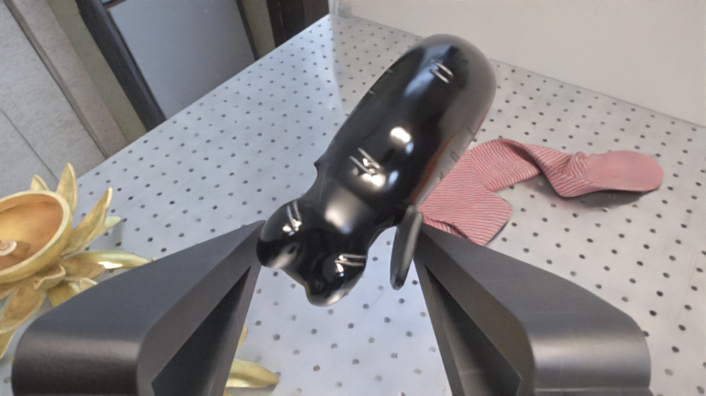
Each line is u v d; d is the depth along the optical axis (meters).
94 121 1.339
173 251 0.496
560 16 0.607
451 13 0.705
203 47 1.374
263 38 1.630
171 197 0.550
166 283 0.089
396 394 0.384
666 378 0.382
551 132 0.593
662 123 0.593
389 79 0.135
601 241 0.476
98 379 0.068
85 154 1.377
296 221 0.118
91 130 1.360
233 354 0.117
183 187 0.560
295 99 0.669
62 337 0.069
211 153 0.599
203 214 0.529
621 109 0.616
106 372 0.068
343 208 0.117
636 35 0.566
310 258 0.121
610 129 0.591
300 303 0.446
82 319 0.073
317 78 0.702
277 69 0.725
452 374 0.111
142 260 0.477
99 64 1.292
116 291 0.084
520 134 0.593
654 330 0.410
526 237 0.484
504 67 0.696
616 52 0.593
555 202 0.514
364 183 0.120
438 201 0.515
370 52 0.744
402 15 0.764
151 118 1.360
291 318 0.437
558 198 0.518
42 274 0.421
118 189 0.566
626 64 0.595
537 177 0.541
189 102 1.402
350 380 0.394
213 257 0.105
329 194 0.119
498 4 0.649
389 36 0.775
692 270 0.448
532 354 0.071
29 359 0.068
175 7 1.258
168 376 0.104
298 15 1.451
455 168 0.548
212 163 0.586
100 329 0.071
